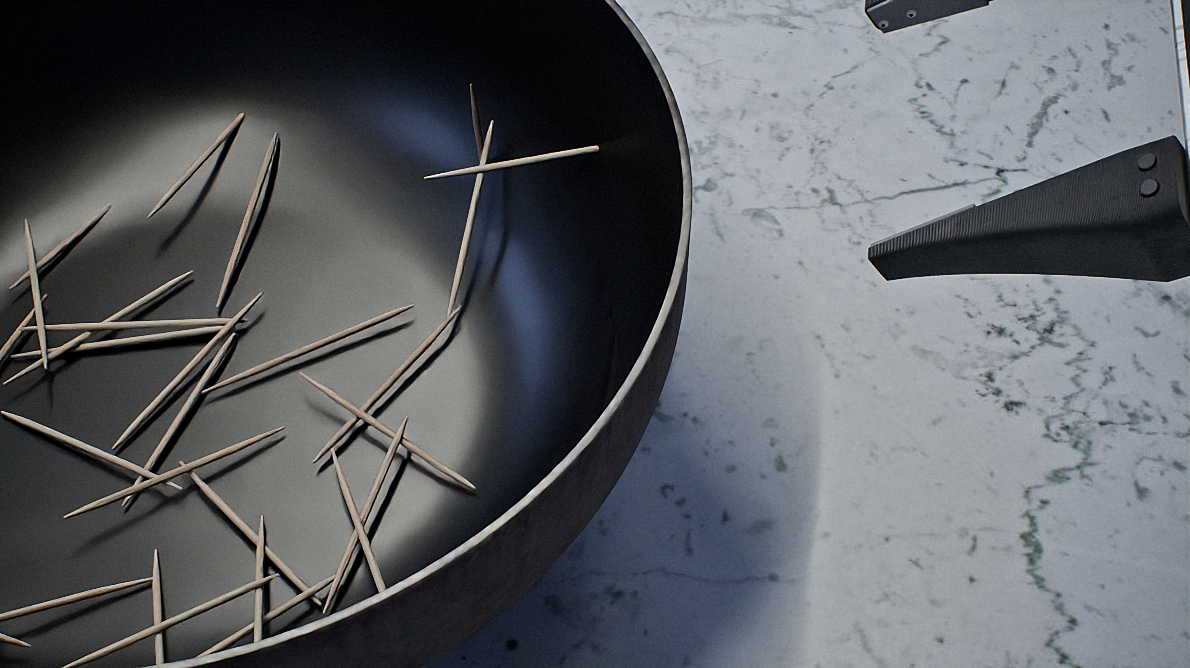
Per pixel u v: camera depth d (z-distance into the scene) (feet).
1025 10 2.830
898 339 2.489
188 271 2.519
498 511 2.281
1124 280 2.538
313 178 2.577
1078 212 1.902
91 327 2.454
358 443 2.362
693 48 2.798
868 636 2.242
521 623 2.260
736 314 2.517
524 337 2.414
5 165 2.579
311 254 2.520
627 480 2.372
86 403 2.420
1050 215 1.918
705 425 2.417
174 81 2.613
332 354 2.434
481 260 2.484
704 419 2.422
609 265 2.389
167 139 2.606
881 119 2.711
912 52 2.785
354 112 2.587
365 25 2.575
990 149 2.675
